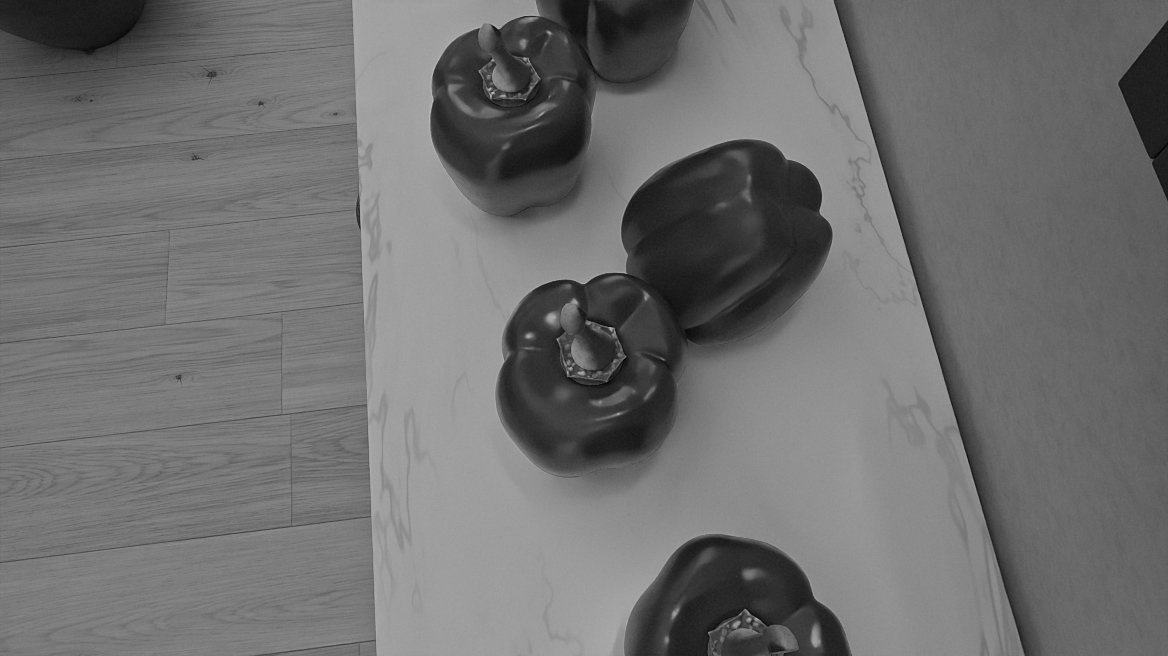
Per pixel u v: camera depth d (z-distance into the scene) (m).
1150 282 0.321
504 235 0.512
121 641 1.462
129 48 1.910
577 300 0.407
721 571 0.361
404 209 0.519
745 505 0.454
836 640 0.355
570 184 0.487
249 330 1.667
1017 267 0.408
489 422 0.471
